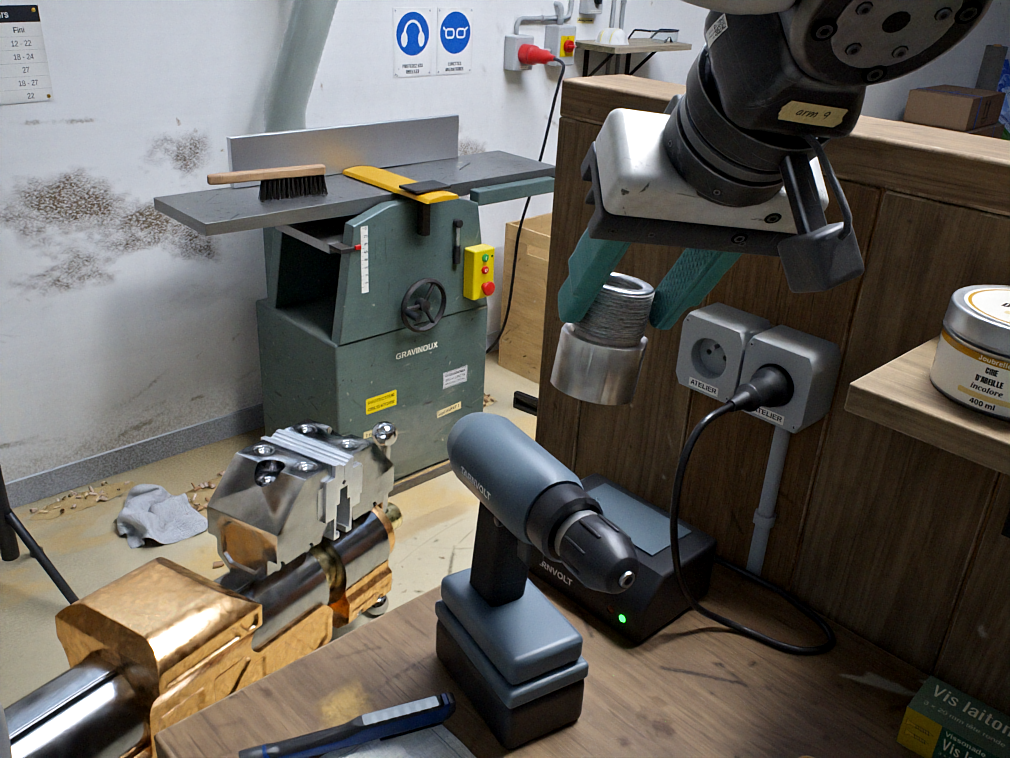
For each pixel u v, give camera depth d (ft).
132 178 7.665
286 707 2.403
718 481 3.132
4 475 7.803
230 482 5.398
